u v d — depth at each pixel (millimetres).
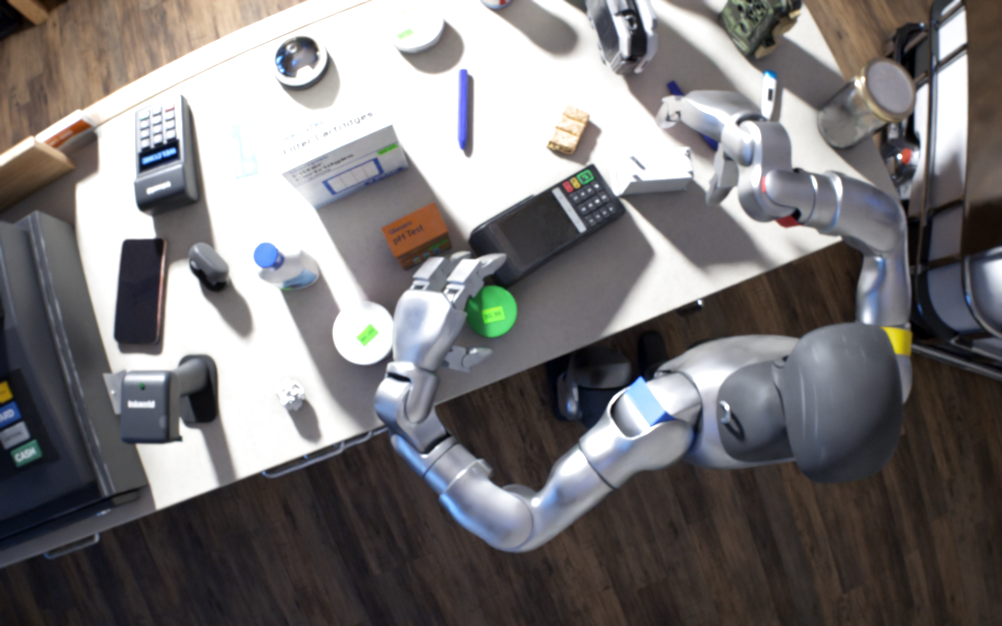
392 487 1837
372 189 970
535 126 980
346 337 863
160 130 929
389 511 1833
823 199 676
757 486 1852
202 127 972
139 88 974
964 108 1457
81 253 958
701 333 1873
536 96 982
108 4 1904
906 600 1839
